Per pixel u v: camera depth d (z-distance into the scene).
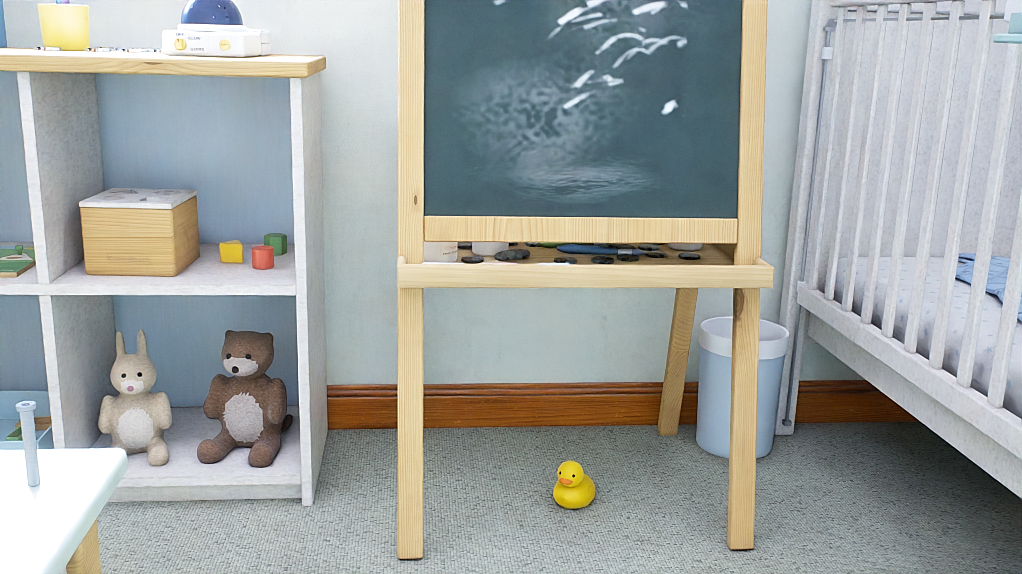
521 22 1.488
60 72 1.593
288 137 1.836
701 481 1.824
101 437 1.797
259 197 1.859
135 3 1.778
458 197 1.496
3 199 1.812
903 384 1.601
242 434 1.739
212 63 1.466
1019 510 1.746
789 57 1.926
